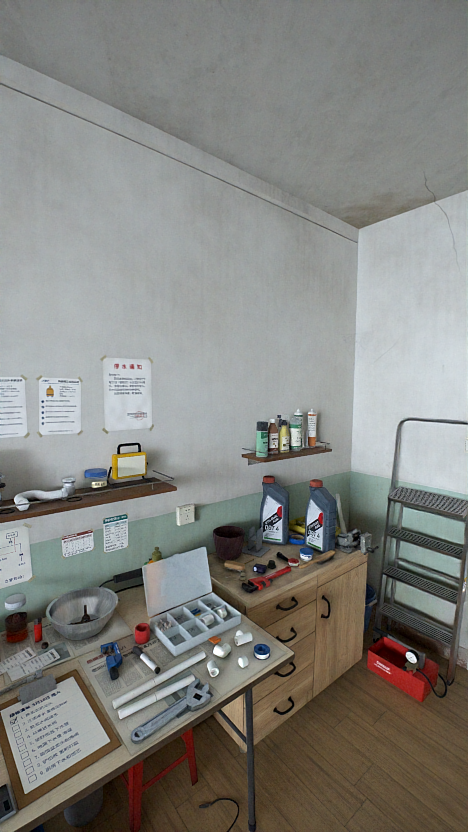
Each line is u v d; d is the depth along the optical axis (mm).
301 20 1040
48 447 1334
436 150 1617
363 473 2512
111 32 1080
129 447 1533
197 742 1600
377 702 1817
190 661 1102
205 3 994
